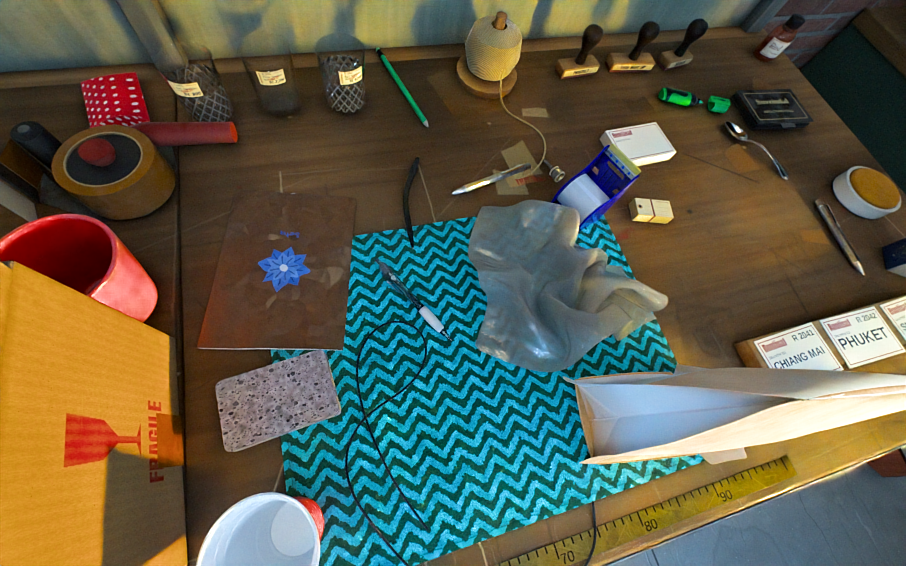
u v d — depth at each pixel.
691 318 0.491
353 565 0.341
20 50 0.495
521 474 0.388
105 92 0.494
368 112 0.563
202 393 0.386
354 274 0.453
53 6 0.462
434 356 0.425
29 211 0.425
